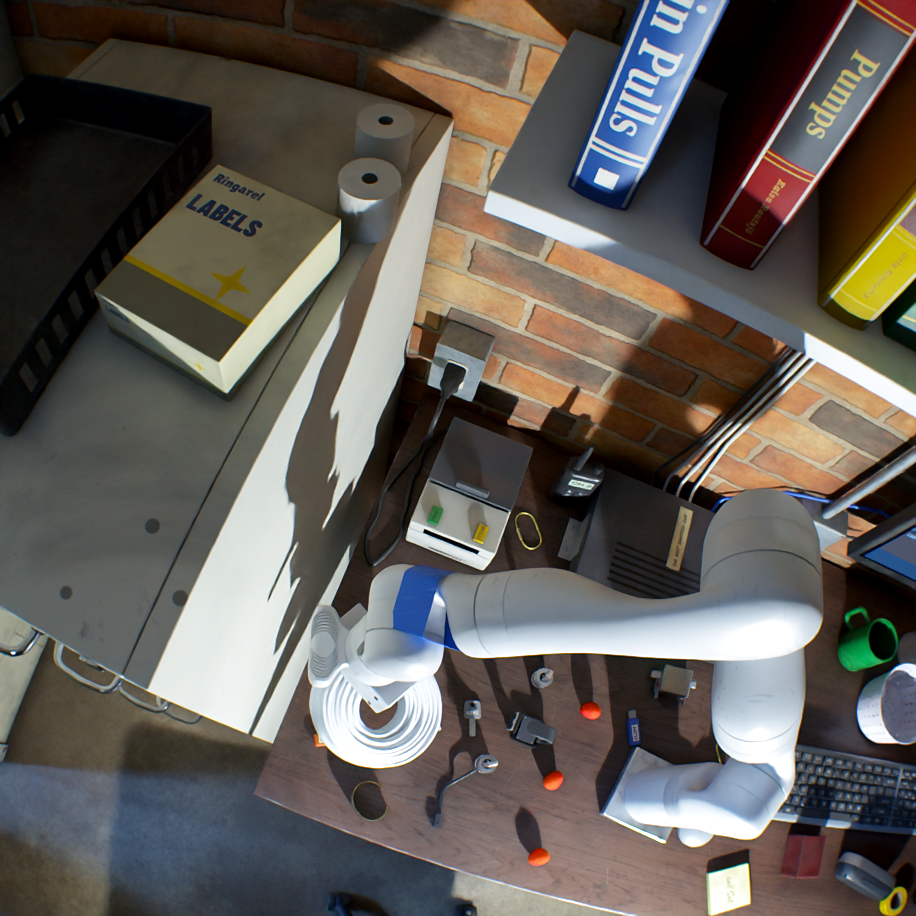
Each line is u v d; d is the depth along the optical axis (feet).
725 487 3.831
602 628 1.692
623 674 3.619
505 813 3.260
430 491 3.524
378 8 2.018
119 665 1.506
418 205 2.412
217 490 1.707
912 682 3.662
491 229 2.811
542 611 1.787
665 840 3.239
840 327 1.542
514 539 3.818
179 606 1.585
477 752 3.362
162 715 5.359
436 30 2.042
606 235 1.516
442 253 3.040
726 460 3.607
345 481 3.408
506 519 3.529
